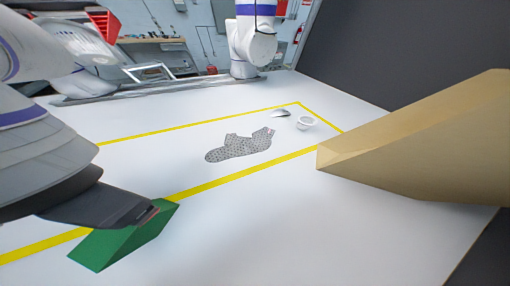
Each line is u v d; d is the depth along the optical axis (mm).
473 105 114
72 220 78
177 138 367
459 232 217
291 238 206
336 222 224
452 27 315
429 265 187
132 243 153
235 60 582
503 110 88
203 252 191
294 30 2838
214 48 2581
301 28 2752
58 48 116
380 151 163
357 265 185
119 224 94
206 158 316
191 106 500
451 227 223
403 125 163
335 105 535
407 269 183
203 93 587
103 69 2238
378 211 238
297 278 174
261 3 314
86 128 389
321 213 234
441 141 120
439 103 127
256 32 366
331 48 599
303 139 377
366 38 470
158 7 1800
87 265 126
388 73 458
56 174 67
